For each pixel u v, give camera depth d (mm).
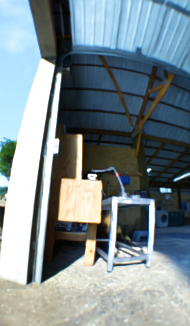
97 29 1039
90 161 3392
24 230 823
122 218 2913
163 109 2718
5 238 833
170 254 1214
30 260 828
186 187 6046
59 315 446
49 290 690
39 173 980
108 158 3353
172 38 695
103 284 769
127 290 637
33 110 1094
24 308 477
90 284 783
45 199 942
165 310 320
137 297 528
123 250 1747
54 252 1625
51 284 775
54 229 1303
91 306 516
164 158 4425
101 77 2513
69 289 715
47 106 1089
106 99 2977
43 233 857
